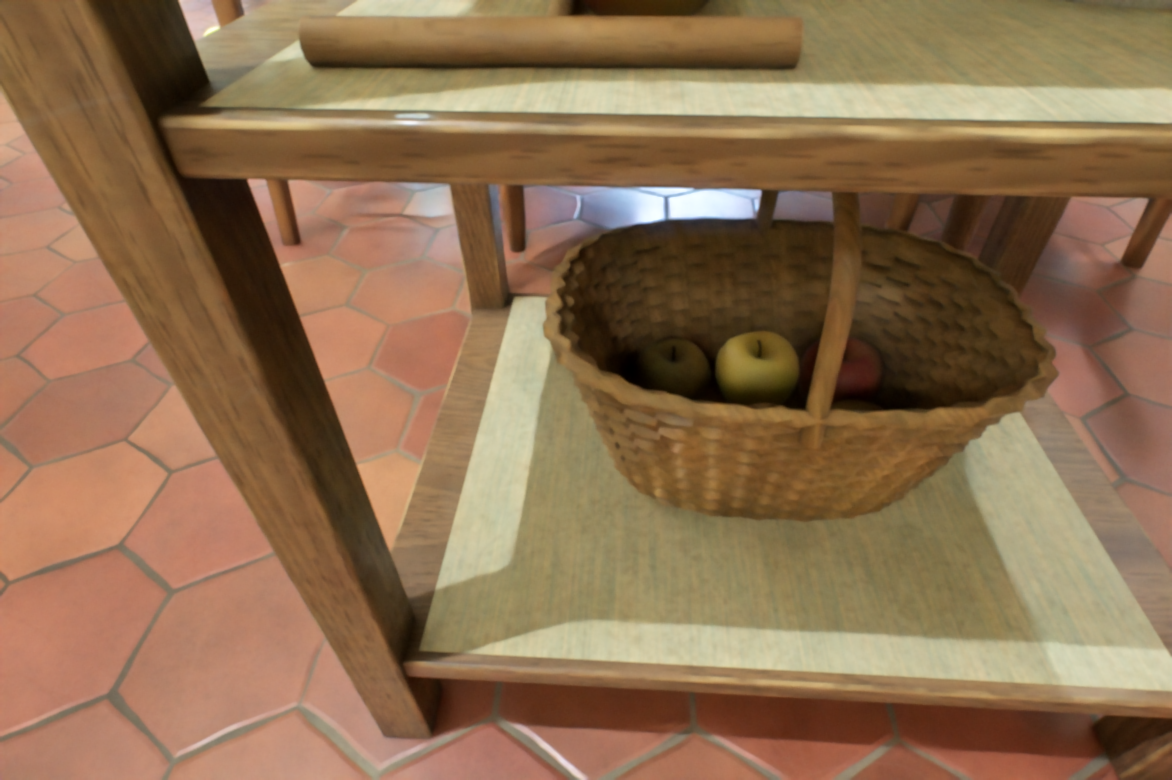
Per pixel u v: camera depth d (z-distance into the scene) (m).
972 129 0.183
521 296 0.751
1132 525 0.510
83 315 0.926
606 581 0.473
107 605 0.588
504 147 0.191
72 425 0.760
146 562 0.621
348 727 0.510
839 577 0.475
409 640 0.440
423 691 0.476
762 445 0.422
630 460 0.502
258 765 0.489
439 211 1.165
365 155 0.195
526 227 1.120
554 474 0.549
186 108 0.196
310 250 1.062
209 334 0.239
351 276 1.003
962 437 0.427
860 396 0.550
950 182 0.191
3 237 1.096
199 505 0.672
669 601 0.461
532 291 0.971
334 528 0.321
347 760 0.492
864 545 0.496
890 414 0.389
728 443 0.425
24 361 0.849
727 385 0.566
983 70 0.222
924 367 0.548
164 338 0.241
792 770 0.487
